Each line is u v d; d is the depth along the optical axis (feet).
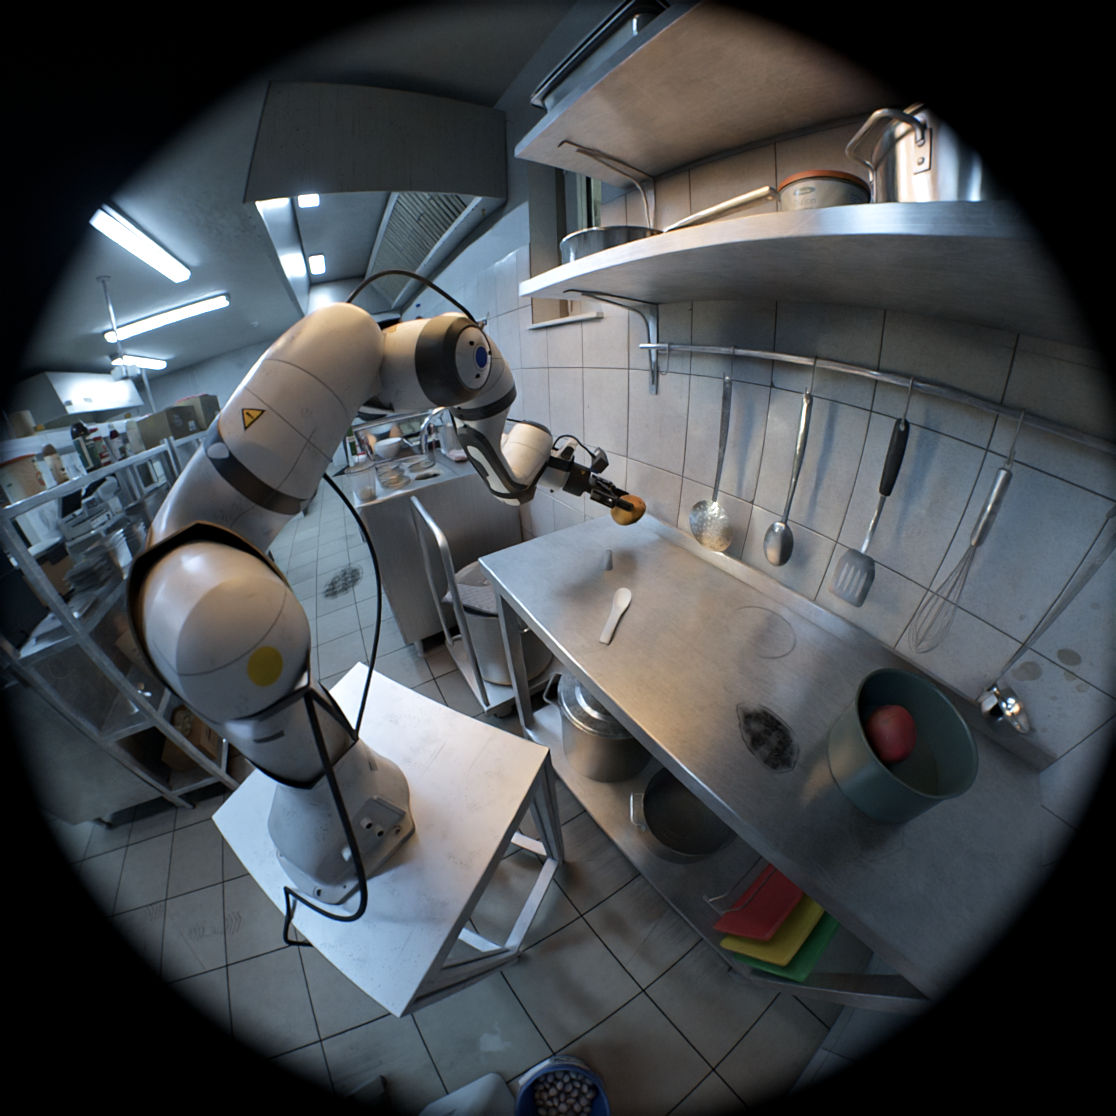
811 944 1.142
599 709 2.896
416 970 0.607
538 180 2.597
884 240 0.474
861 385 1.306
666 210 1.691
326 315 0.684
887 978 0.537
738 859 2.334
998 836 0.560
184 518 0.543
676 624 2.058
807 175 0.710
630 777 3.243
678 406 2.454
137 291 3.109
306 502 0.790
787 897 1.507
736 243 0.812
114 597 1.936
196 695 0.358
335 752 0.866
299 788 0.720
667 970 1.815
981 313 0.579
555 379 3.610
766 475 2.050
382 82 1.487
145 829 2.018
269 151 1.321
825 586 1.893
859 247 0.566
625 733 2.704
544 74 1.554
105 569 1.955
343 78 1.275
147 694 2.219
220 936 1.443
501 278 3.711
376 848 0.959
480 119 2.116
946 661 1.223
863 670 1.556
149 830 2.035
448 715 1.595
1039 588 0.737
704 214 1.081
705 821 2.722
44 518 3.998
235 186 2.171
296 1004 1.188
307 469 0.717
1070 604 0.606
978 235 0.274
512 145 2.410
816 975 0.894
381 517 4.214
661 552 2.777
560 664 4.852
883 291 0.811
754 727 1.396
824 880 0.736
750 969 1.432
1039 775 0.648
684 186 1.482
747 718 1.443
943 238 0.345
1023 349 0.562
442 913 0.800
